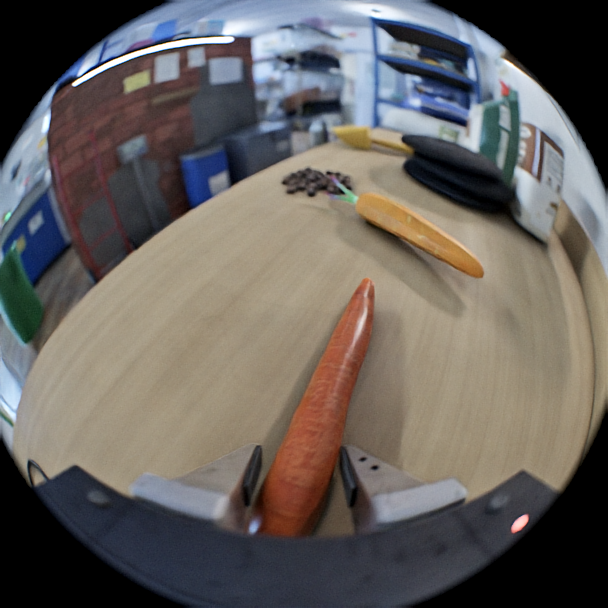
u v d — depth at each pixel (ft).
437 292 0.579
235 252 0.701
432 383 0.420
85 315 0.554
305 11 5.049
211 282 0.621
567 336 0.429
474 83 2.325
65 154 2.562
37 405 0.321
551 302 0.535
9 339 3.433
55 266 5.844
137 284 0.630
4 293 2.198
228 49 4.346
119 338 0.504
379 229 0.769
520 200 0.800
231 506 0.172
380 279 0.612
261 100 15.115
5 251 2.834
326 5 3.834
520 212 0.824
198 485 0.184
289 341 0.500
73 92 1.255
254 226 0.793
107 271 5.152
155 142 4.757
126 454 0.321
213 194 5.956
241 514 0.198
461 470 0.292
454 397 0.394
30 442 0.205
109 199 3.951
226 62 4.712
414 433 0.360
